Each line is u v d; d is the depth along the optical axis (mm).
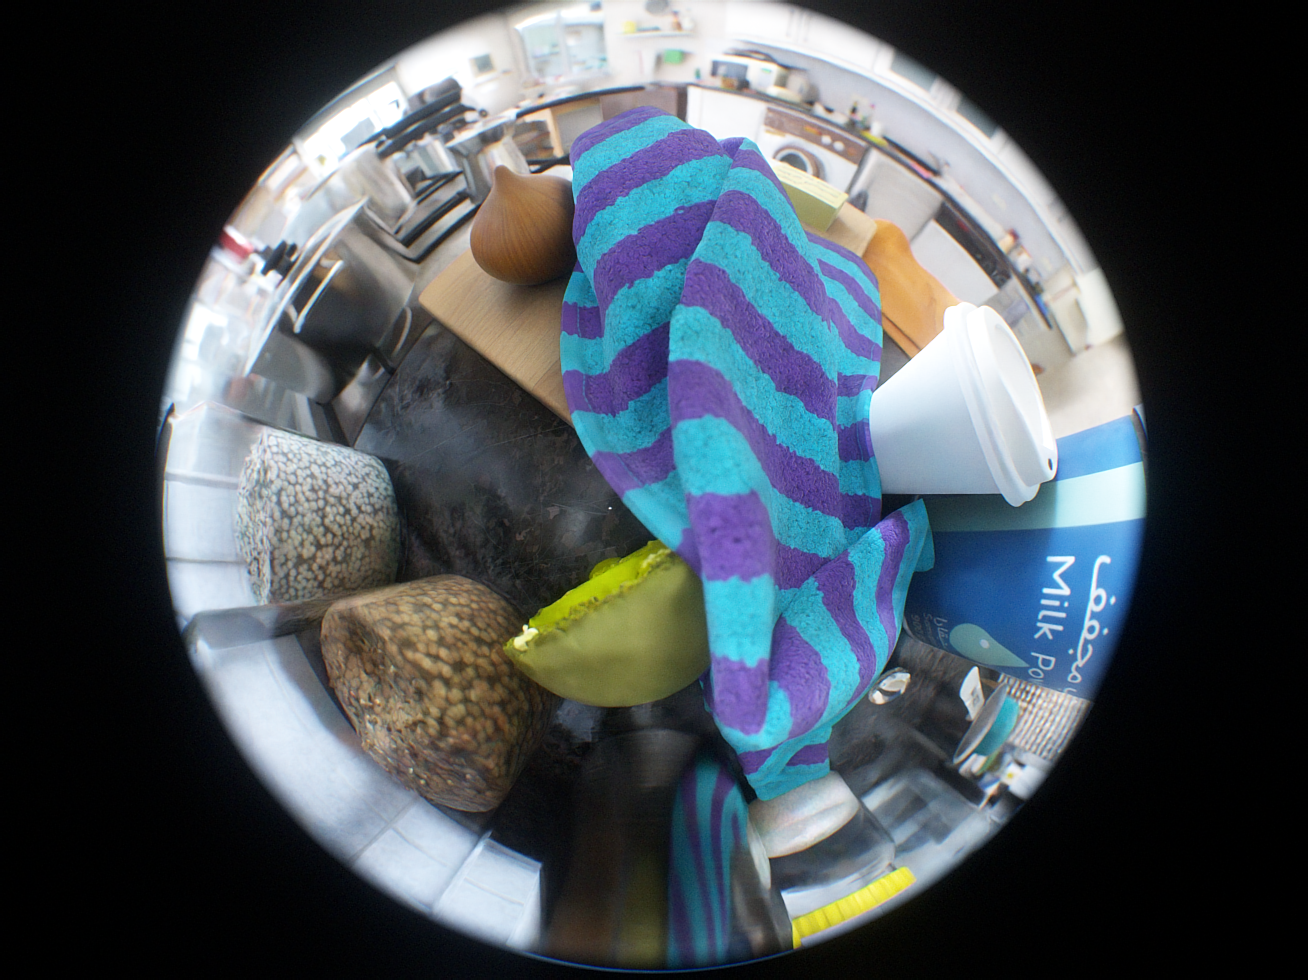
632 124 54
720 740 111
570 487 133
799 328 91
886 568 96
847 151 509
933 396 65
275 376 76
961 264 603
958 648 69
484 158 129
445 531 131
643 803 59
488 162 136
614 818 51
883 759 96
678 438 70
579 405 97
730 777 82
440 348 149
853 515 124
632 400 103
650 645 68
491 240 84
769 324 89
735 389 84
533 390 117
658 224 76
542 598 126
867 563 94
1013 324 520
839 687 57
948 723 74
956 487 69
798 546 110
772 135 666
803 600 91
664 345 99
